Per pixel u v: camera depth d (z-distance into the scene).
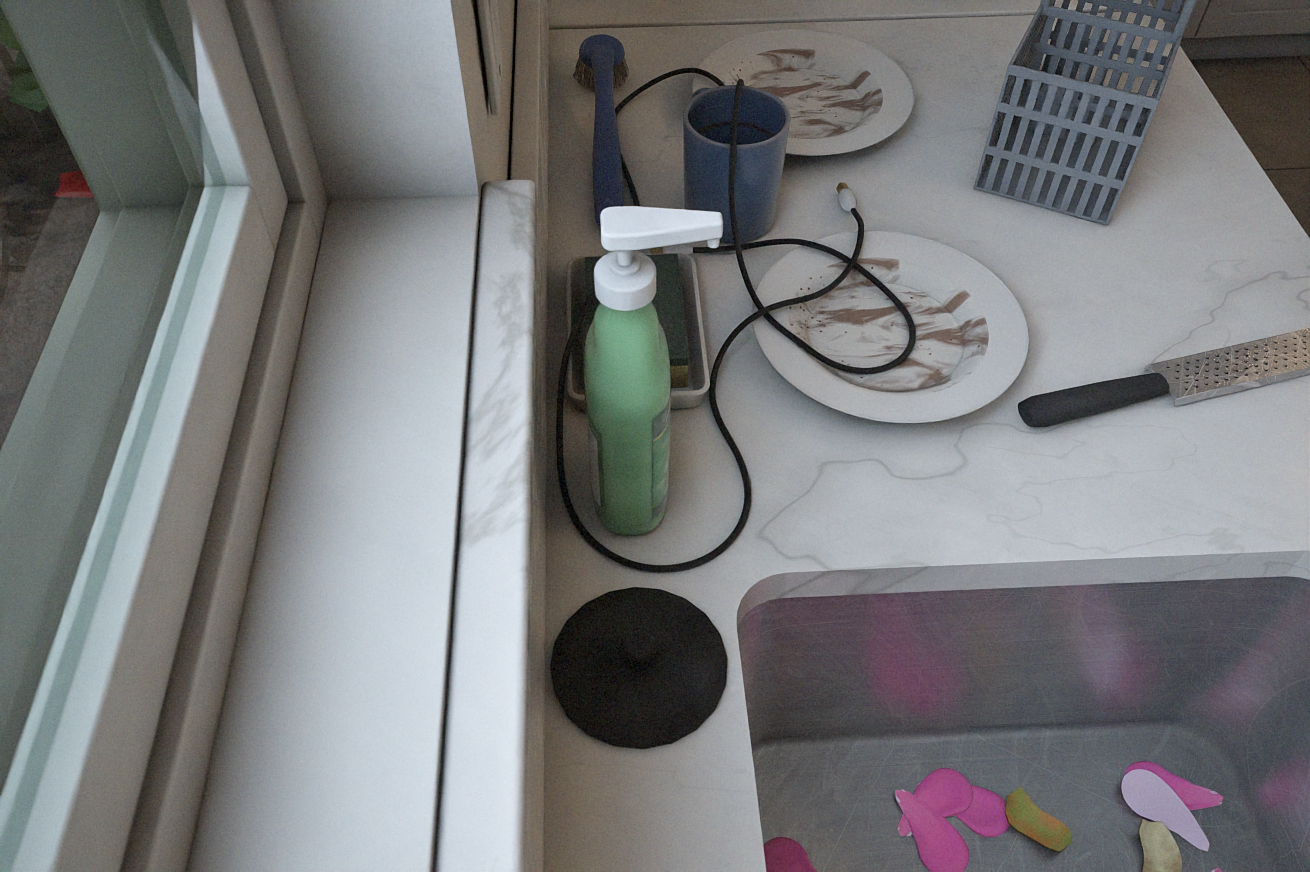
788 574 0.688
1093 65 1.015
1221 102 2.617
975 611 0.739
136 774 0.349
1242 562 0.706
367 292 0.543
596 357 0.608
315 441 0.482
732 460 0.744
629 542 0.701
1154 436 0.758
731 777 0.602
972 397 0.754
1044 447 0.752
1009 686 0.815
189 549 0.398
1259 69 2.705
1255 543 0.702
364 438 0.483
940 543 0.701
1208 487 0.730
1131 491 0.728
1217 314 0.836
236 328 0.458
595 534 0.705
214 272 0.451
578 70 1.026
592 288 0.802
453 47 0.526
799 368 0.773
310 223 0.551
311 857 0.367
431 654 0.415
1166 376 0.783
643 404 0.606
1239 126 2.555
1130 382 0.772
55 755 0.318
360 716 0.399
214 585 0.404
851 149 0.935
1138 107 0.823
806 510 0.717
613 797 0.594
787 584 0.697
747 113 0.874
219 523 0.422
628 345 0.595
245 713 0.400
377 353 0.516
